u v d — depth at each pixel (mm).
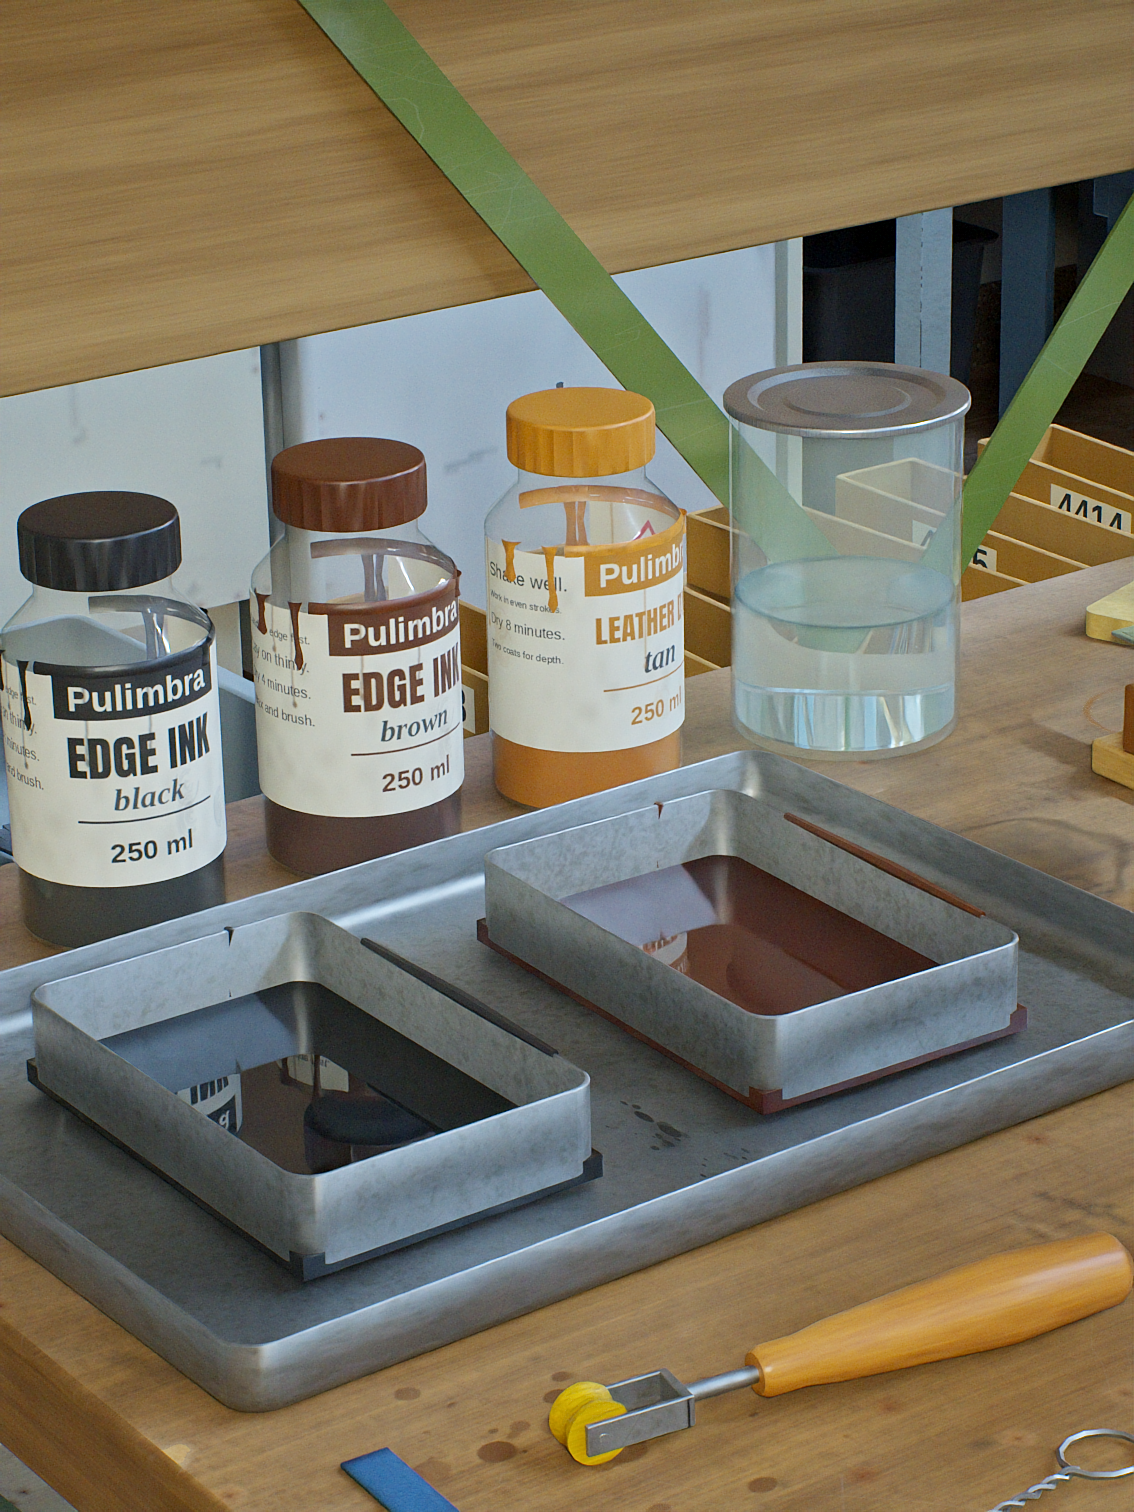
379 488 1144
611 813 1200
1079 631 1382
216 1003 1079
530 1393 904
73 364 1262
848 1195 991
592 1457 873
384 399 3594
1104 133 1501
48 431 3423
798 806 1217
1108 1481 864
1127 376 4733
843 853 1122
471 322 3627
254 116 1276
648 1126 1025
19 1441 943
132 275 1266
